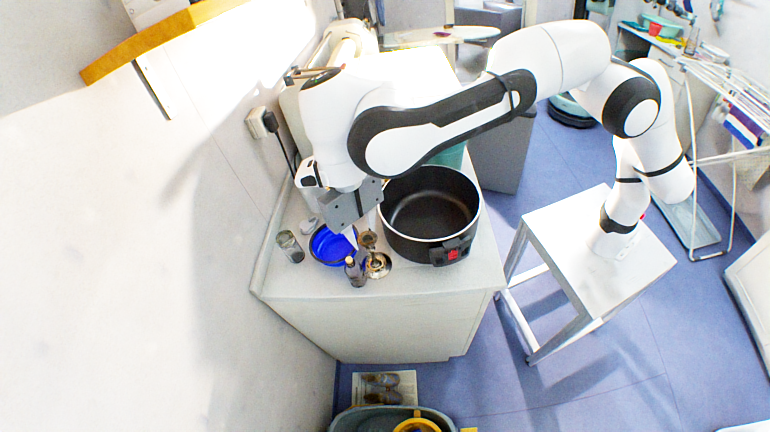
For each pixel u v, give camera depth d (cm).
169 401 34.3
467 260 64.0
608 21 170.0
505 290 121.4
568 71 31.4
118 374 27.1
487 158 163.8
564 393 94.9
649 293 111.5
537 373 104.1
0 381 12.0
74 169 25.3
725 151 121.3
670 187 43.2
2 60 14.3
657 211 142.1
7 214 16.4
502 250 150.9
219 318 51.9
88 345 24.0
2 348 13.3
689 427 63.6
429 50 134.5
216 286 52.8
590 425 82.3
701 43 117.2
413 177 74.3
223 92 59.6
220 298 53.4
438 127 32.0
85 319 24.5
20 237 17.8
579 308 66.3
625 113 31.2
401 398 106.6
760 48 74.2
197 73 50.2
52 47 20.2
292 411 73.4
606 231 67.1
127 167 34.2
